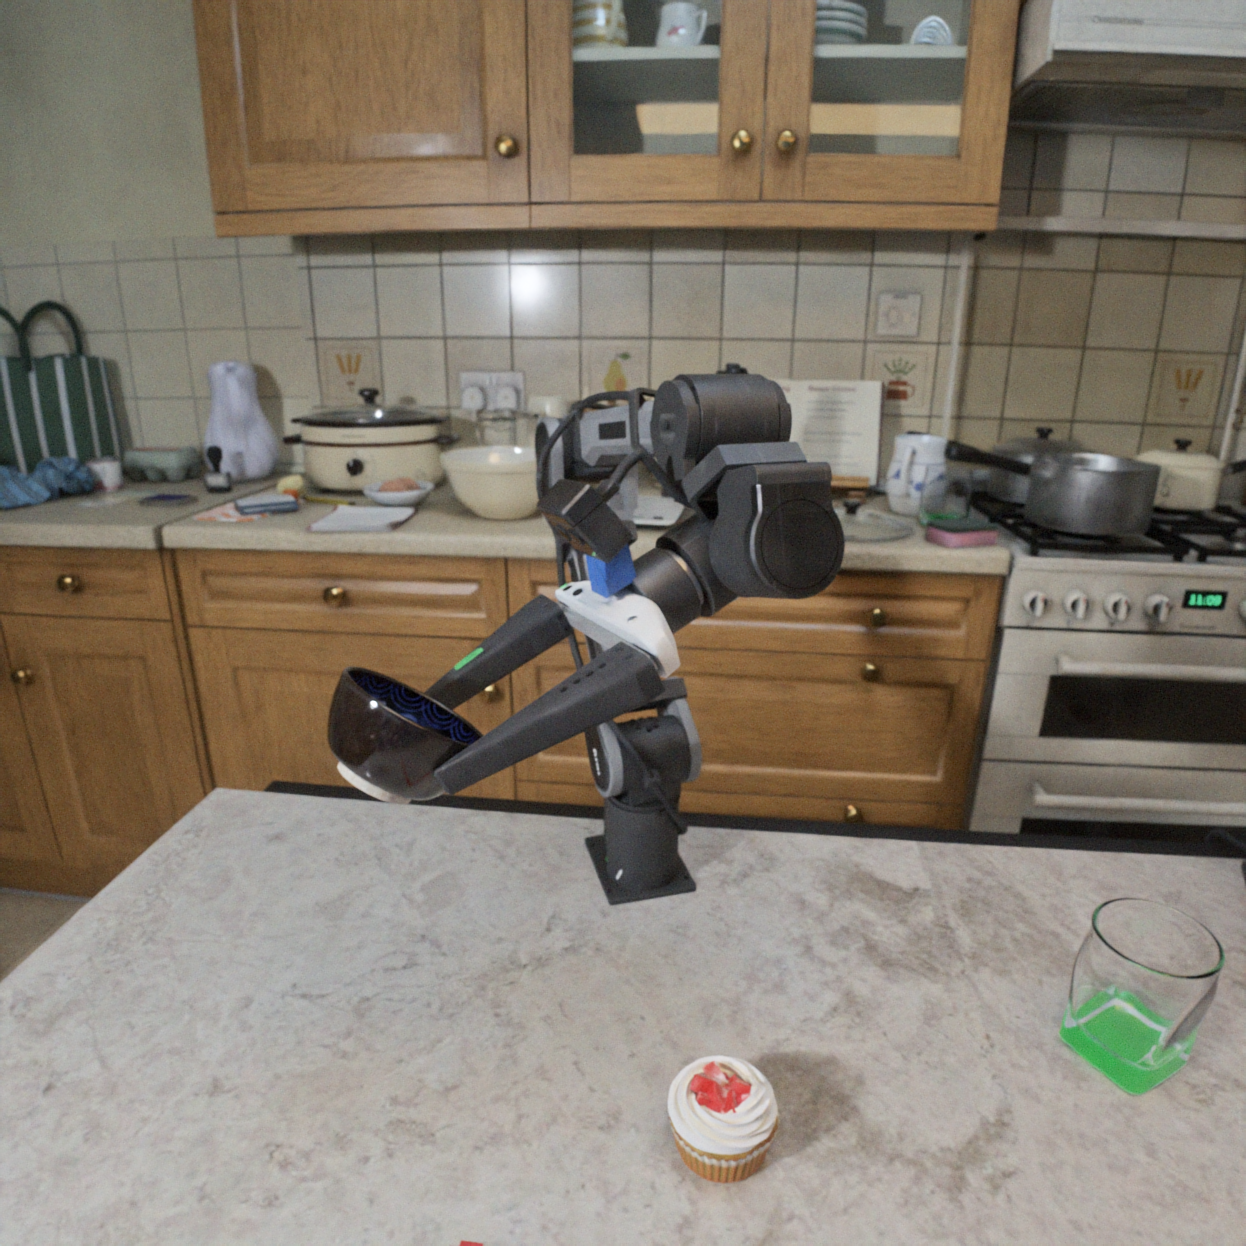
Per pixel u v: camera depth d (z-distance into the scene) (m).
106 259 1.828
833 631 1.349
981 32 1.258
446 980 0.621
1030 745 1.359
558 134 1.374
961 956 0.646
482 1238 0.435
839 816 1.459
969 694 1.359
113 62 1.694
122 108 1.724
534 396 1.679
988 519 1.509
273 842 0.789
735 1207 0.453
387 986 0.614
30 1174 0.457
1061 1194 0.455
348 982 0.617
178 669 1.524
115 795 1.641
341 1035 0.568
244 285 1.817
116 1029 0.565
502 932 0.674
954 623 1.327
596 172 1.389
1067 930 0.673
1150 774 1.353
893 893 0.723
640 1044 0.565
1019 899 0.713
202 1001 0.594
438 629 1.421
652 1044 0.565
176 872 0.740
